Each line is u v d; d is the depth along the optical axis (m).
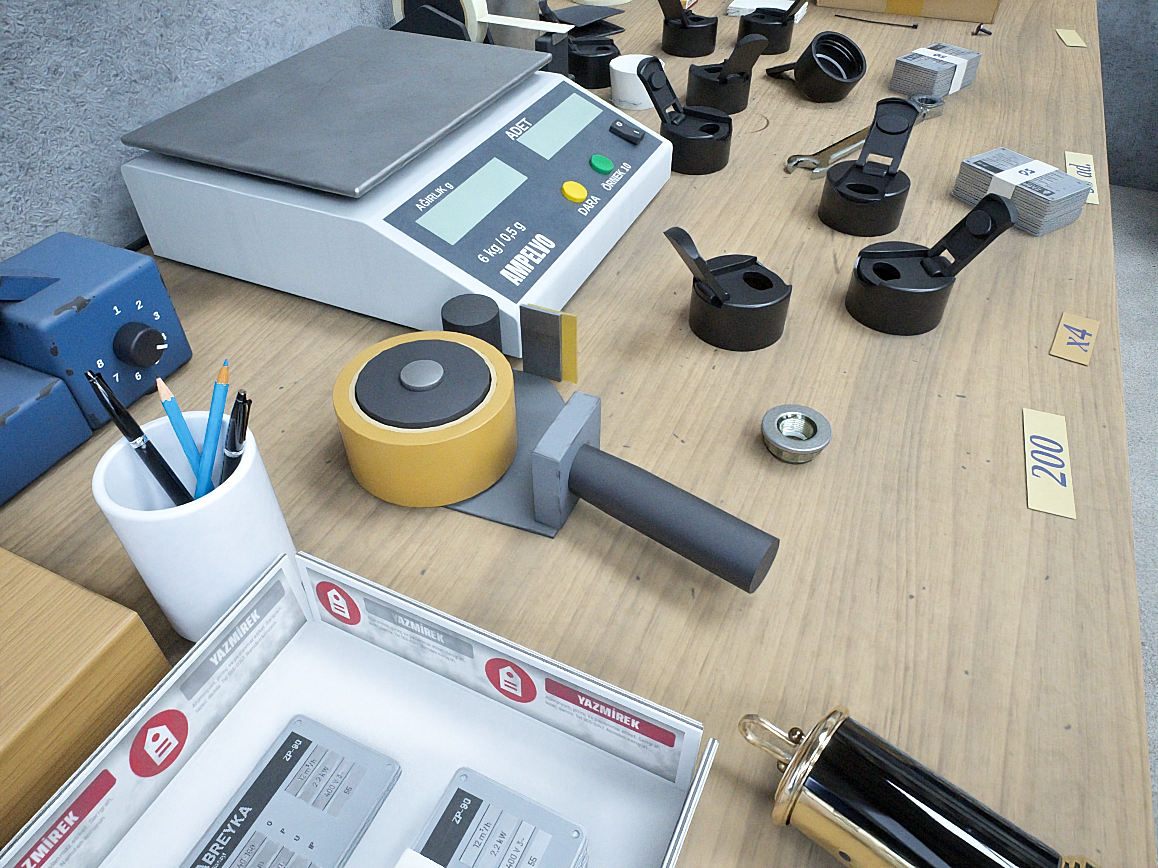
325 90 0.646
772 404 0.516
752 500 0.455
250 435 0.359
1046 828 0.323
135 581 0.416
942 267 0.567
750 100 0.899
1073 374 0.536
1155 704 1.269
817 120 0.856
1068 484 0.461
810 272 0.633
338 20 0.834
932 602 0.403
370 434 0.418
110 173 0.649
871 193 0.709
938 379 0.533
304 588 0.412
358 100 0.629
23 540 0.437
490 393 0.441
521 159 0.622
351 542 0.434
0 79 0.554
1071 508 0.447
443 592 0.410
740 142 0.816
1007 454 0.481
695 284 0.555
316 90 0.646
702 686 0.370
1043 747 0.347
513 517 0.443
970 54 0.910
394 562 0.424
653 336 0.571
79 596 0.349
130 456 0.361
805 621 0.395
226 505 0.338
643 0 1.194
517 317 0.521
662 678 0.373
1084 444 0.486
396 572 0.419
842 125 0.846
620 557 0.425
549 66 0.819
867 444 0.488
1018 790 0.334
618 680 0.372
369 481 0.443
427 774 0.339
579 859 0.291
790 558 0.424
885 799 0.283
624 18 1.129
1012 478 0.466
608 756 0.343
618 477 0.408
